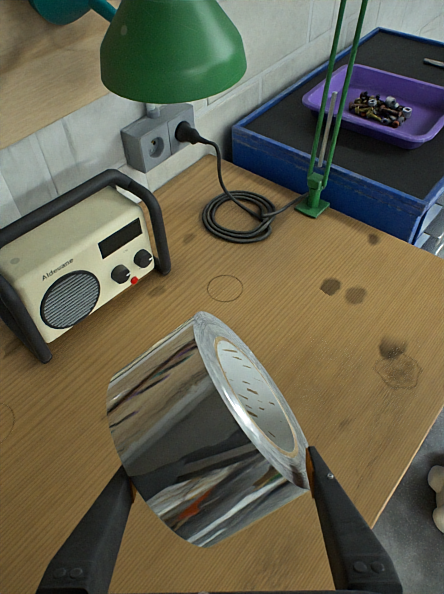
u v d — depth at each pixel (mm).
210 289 823
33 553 564
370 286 813
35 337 676
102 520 206
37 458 639
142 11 410
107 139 849
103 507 215
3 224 767
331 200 993
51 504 600
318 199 932
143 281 841
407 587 1292
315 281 826
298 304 794
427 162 950
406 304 785
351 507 206
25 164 745
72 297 713
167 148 905
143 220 746
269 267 851
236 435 223
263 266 854
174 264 865
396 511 1418
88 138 815
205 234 914
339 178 944
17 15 590
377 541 186
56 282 674
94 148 836
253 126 1062
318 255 866
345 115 1002
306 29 1172
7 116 642
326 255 865
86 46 683
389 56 1262
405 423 651
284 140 1021
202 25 418
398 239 885
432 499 1436
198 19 416
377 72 1125
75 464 632
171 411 234
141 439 237
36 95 660
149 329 772
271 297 806
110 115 828
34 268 649
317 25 1200
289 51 1160
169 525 237
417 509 1419
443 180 918
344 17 1285
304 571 541
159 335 763
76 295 720
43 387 710
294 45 1165
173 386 239
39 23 615
